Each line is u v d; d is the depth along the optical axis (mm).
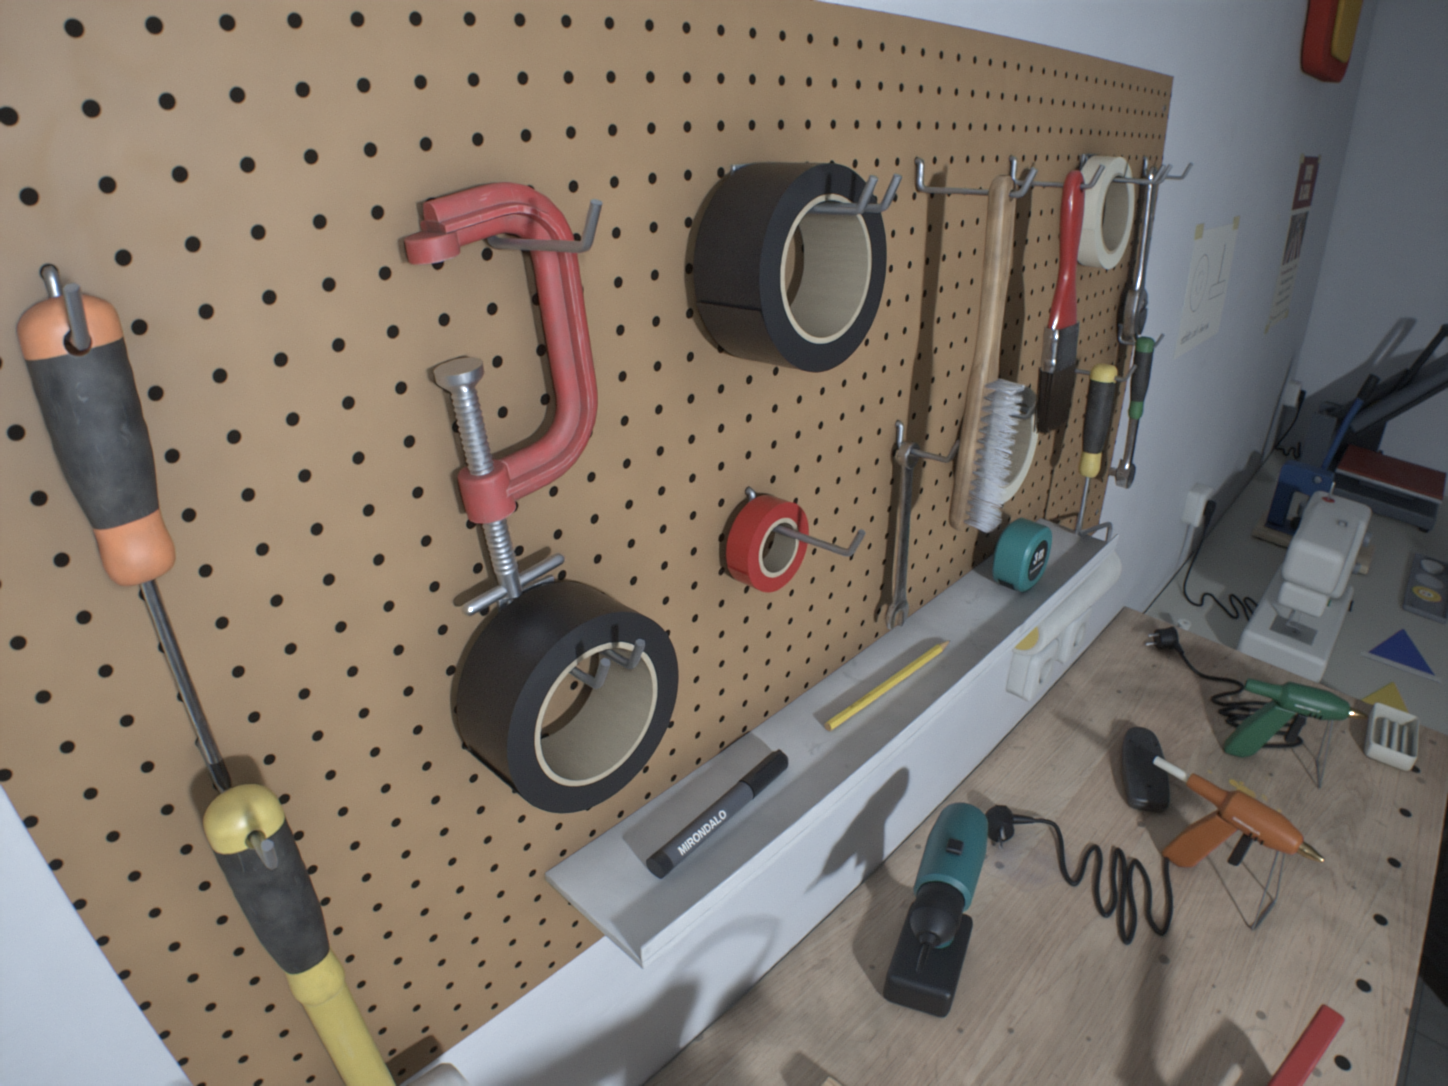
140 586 306
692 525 542
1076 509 1102
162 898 348
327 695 386
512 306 394
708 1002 839
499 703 409
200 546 320
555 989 635
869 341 620
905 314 644
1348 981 852
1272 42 1292
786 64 468
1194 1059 790
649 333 463
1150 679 1380
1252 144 1358
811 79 487
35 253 244
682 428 507
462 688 430
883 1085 790
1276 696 1132
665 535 527
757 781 604
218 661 340
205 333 296
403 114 323
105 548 267
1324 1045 655
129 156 256
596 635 428
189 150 269
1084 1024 838
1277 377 2257
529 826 520
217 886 368
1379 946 889
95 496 255
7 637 272
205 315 294
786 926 913
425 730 437
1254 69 1248
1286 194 1692
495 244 364
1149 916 953
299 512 349
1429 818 1062
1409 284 2220
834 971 914
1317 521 1498
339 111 304
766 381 549
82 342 225
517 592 427
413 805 446
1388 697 1459
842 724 680
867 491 686
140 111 253
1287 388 2469
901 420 690
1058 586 866
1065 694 1351
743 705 654
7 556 265
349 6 291
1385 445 2415
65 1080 354
